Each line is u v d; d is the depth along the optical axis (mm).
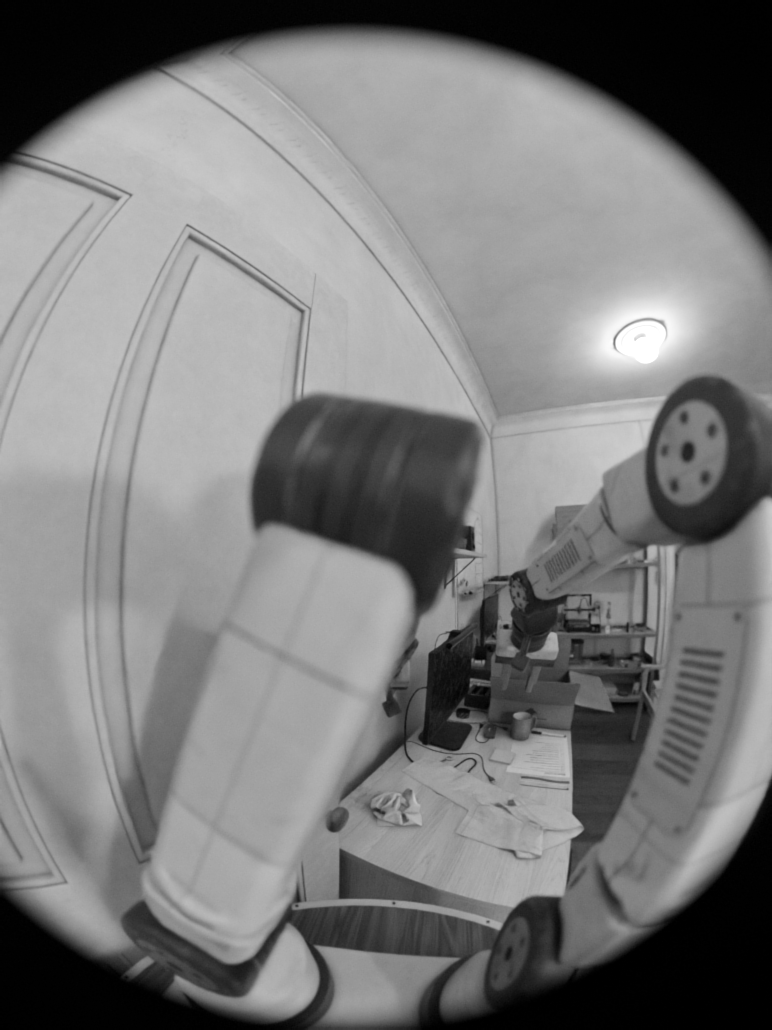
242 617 126
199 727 117
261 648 120
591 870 89
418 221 1141
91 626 231
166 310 301
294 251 761
